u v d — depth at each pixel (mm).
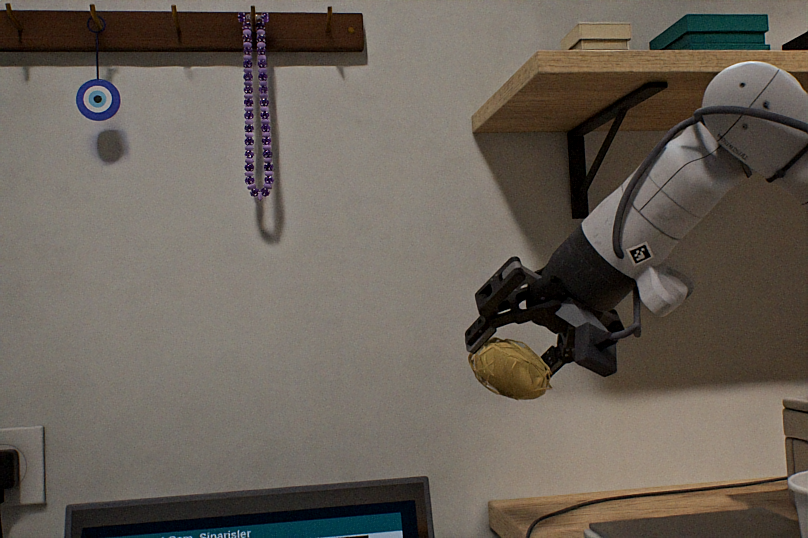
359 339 989
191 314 961
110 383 942
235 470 957
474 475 999
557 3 1055
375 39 1016
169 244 962
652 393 1041
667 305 704
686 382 1048
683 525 732
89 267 947
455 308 1009
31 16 938
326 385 979
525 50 1044
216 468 954
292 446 969
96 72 962
